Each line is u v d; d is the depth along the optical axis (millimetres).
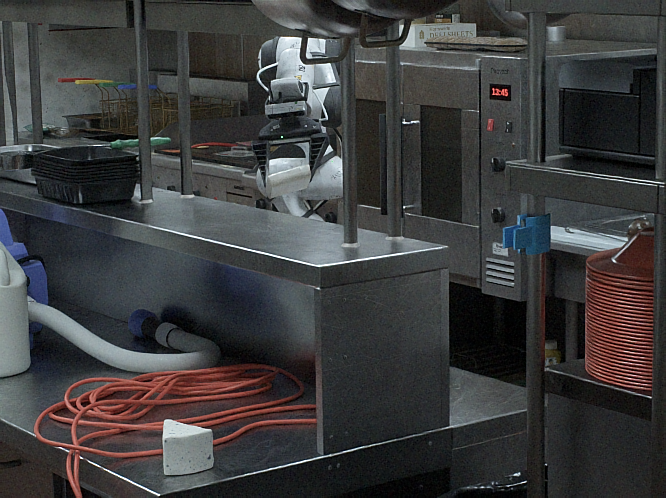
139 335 3791
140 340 3786
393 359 2968
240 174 6594
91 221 3482
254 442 2990
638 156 2285
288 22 2692
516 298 5332
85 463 2906
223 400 3271
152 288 3847
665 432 2231
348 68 2970
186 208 3501
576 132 2379
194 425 3074
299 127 3814
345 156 2999
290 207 4462
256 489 2825
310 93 3884
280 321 3440
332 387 2896
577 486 2445
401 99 5681
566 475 2461
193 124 7447
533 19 2332
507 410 3165
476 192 5427
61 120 8514
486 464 3138
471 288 6494
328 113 3962
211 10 3299
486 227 5408
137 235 3334
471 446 3110
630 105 2285
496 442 3146
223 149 7302
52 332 3882
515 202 5283
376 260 2916
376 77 5777
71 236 4139
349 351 2907
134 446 2979
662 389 2220
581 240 5101
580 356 6331
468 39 5566
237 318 3570
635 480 2349
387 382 2966
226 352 3622
